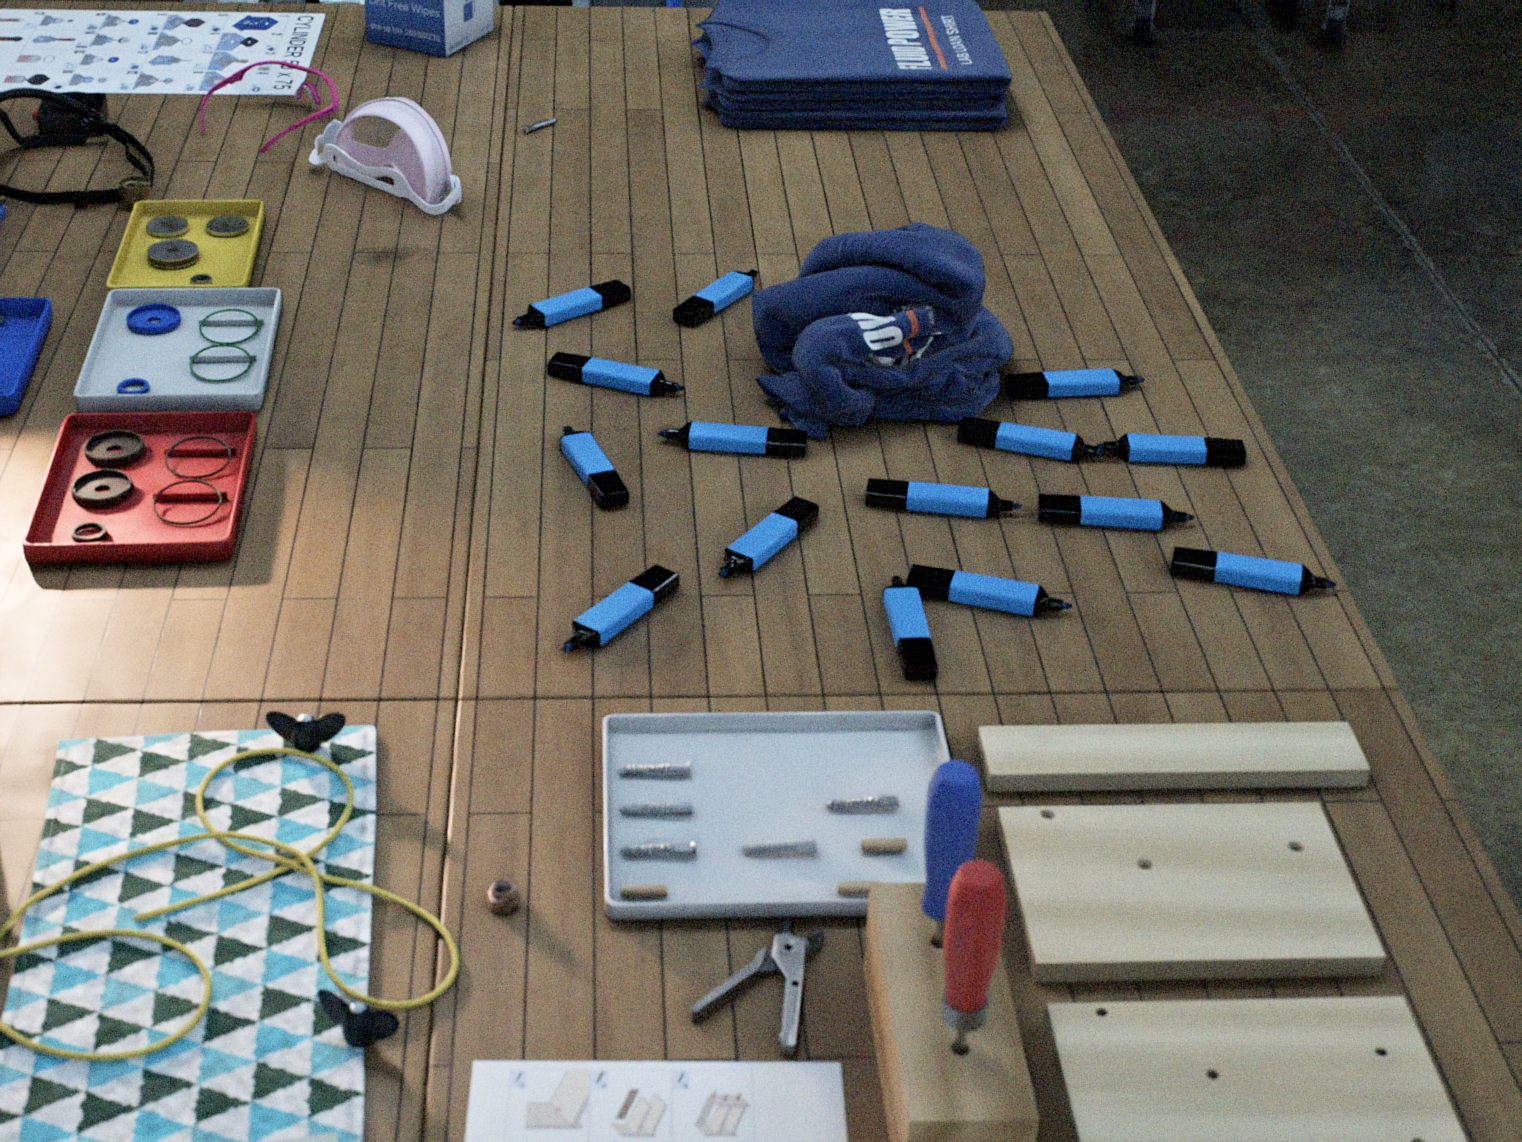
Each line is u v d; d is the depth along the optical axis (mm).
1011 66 2707
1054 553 1772
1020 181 2407
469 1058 1289
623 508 1809
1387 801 1518
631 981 1347
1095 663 1645
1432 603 3359
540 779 1508
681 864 1435
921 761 1534
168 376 1967
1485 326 4166
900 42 2610
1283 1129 1241
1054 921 1381
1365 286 4297
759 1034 1312
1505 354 4070
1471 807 2945
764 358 1999
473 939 1373
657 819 1472
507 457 1872
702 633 1662
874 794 1502
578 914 1396
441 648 1634
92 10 2770
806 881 1424
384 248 2212
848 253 1944
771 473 1864
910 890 1320
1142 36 5370
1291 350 4056
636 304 2124
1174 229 4495
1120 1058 1283
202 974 1329
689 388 1986
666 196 2343
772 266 2206
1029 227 2305
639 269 2190
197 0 3048
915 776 1520
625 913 1386
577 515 1797
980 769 1533
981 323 2030
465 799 1488
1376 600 3361
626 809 1471
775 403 1967
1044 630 1680
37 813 1461
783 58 2546
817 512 1798
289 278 2148
